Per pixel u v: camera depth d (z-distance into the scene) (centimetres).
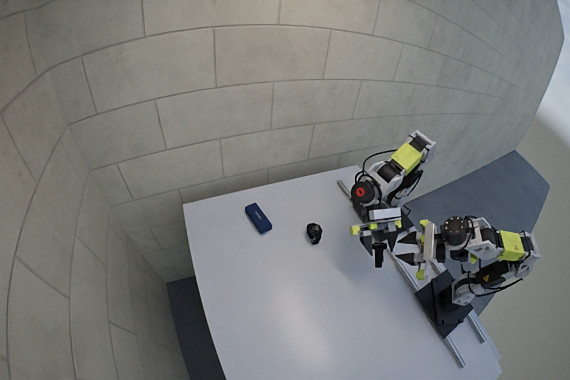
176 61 58.2
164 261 122.0
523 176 297.6
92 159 64.6
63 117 49.0
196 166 88.5
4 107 21.0
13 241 22.5
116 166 71.5
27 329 18.1
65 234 43.6
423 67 98.2
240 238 82.2
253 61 68.7
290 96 84.1
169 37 52.1
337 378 51.2
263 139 93.5
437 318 60.6
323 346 58.2
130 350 55.5
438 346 56.4
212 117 77.1
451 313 61.5
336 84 88.0
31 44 26.0
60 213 43.2
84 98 50.4
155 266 121.8
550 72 206.6
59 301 32.0
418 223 197.8
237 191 108.1
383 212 58.8
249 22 58.7
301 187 103.1
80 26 35.9
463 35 90.0
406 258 55.3
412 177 73.5
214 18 53.7
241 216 89.1
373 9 67.7
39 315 23.3
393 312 66.1
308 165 116.0
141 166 76.9
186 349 111.5
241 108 79.5
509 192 253.3
